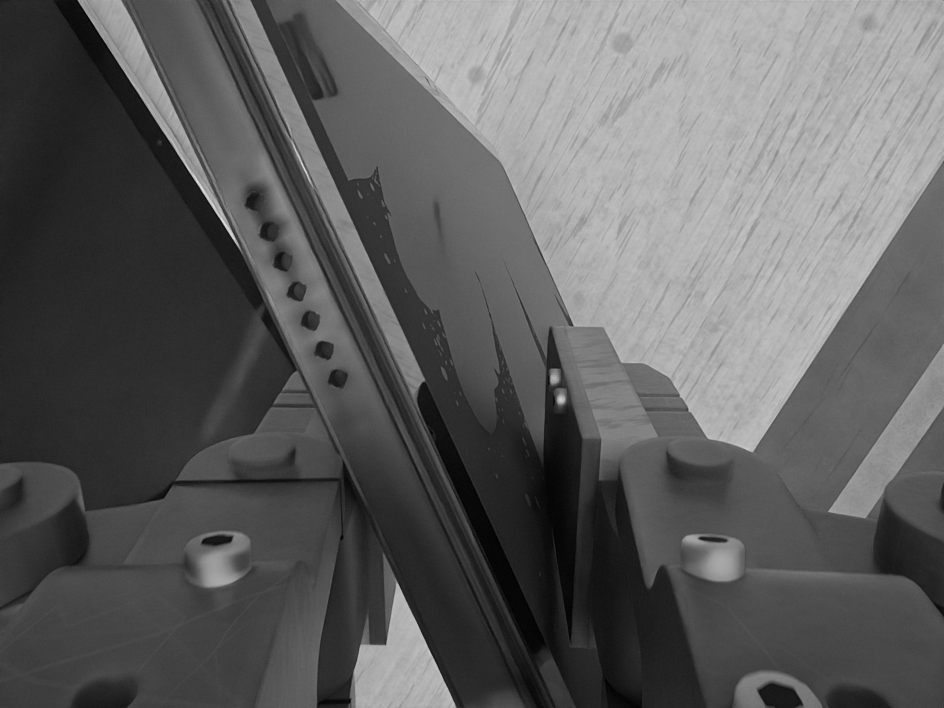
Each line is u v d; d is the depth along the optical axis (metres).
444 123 0.169
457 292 0.101
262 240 0.061
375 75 0.111
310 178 0.062
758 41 0.287
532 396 0.125
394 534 0.063
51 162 0.326
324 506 0.055
